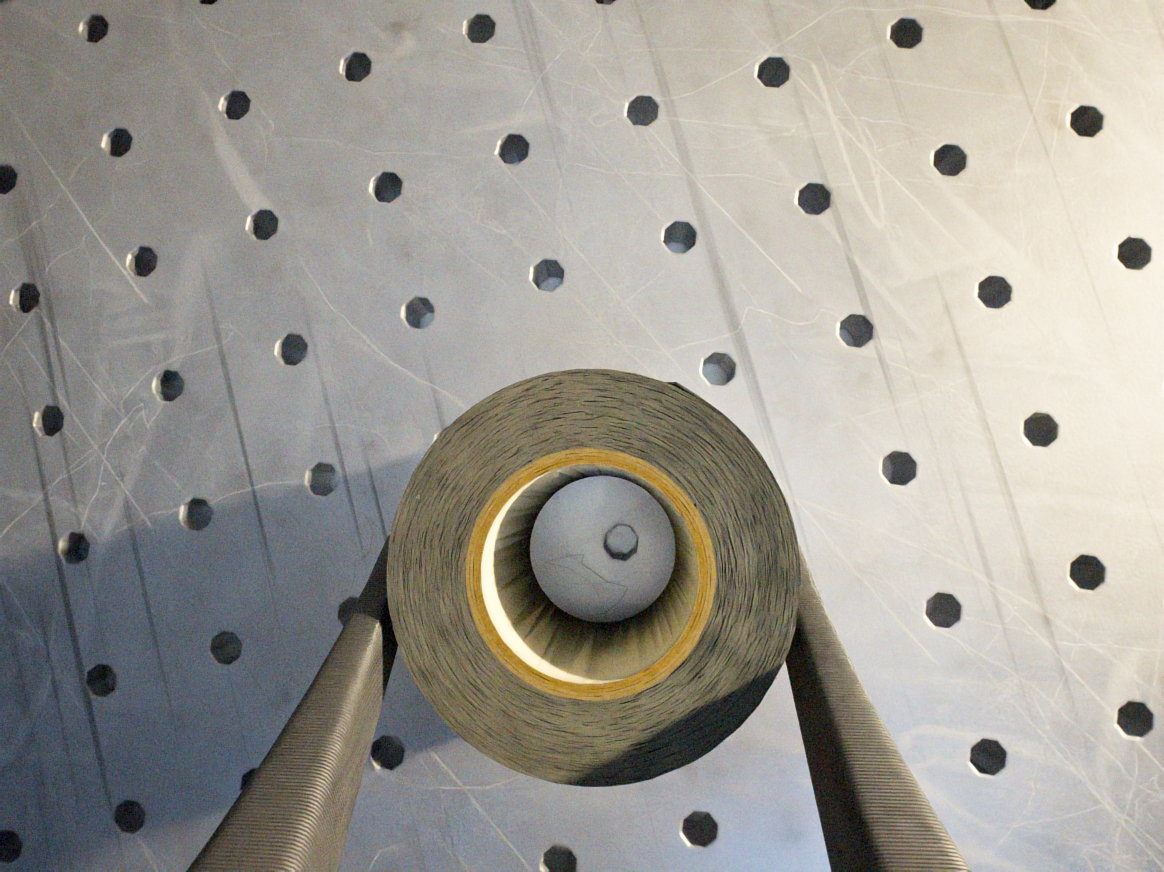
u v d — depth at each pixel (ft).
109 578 0.495
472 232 0.494
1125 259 0.483
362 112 0.507
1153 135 0.464
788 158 0.481
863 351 0.468
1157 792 0.433
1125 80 0.468
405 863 0.465
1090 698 0.440
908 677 0.450
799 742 0.452
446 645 0.316
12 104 0.530
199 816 0.477
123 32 0.527
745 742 0.454
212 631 0.486
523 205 0.493
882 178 0.475
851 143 0.479
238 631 0.485
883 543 0.457
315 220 0.504
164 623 0.489
